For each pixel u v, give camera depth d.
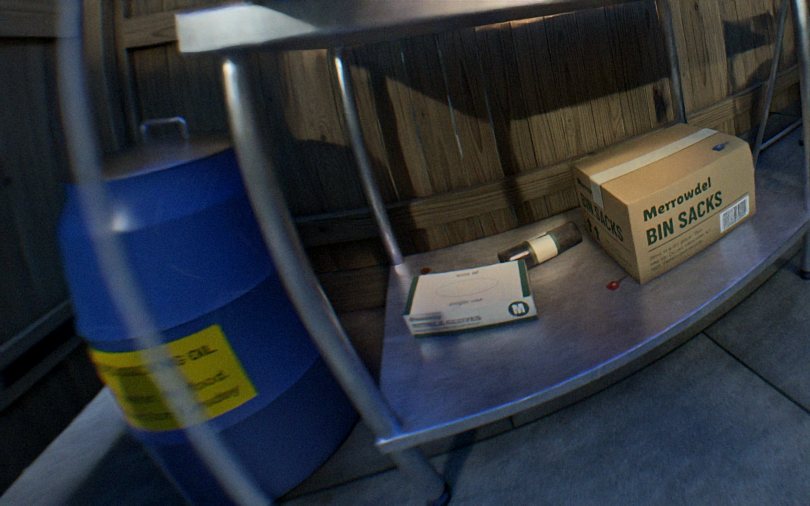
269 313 0.288
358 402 0.209
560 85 1.017
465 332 0.430
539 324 0.456
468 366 0.354
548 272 0.611
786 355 0.415
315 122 0.701
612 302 0.498
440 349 0.385
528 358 0.376
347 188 0.709
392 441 0.207
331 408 0.285
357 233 0.673
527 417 0.374
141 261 0.175
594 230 0.705
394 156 0.783
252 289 0.281
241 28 0.226
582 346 0.398
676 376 0.440
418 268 0.623
